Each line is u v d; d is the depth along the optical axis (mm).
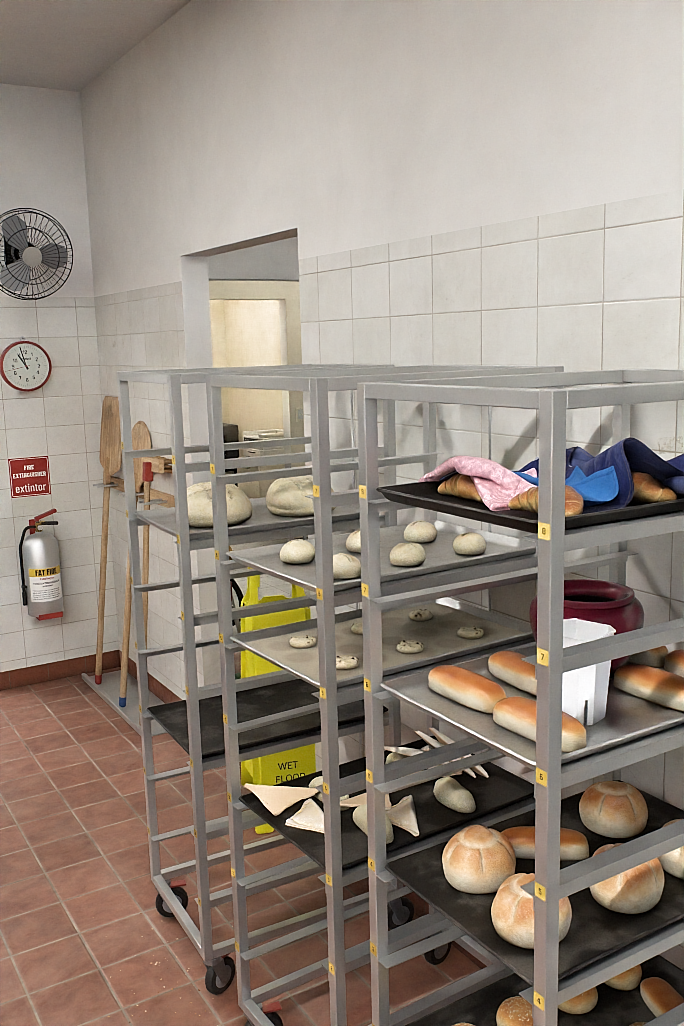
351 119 2738
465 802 2165
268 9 3071
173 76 3769
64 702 4784
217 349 9969
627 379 1861
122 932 2883
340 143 2801
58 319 4867
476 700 1555
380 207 2665
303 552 2082
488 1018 1829
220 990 2587
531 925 1472
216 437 2101
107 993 2611
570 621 1563
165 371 2705
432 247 2486
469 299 2383
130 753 4159
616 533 1327
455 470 1583
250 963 2722
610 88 1931
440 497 1603
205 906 2513
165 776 2849
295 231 3179
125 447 2680
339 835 1880
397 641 2163
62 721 4539
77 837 3453
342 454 2548
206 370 2763
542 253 2148
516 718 1456
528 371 1993
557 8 2027
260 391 9451
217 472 2113
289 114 3033
